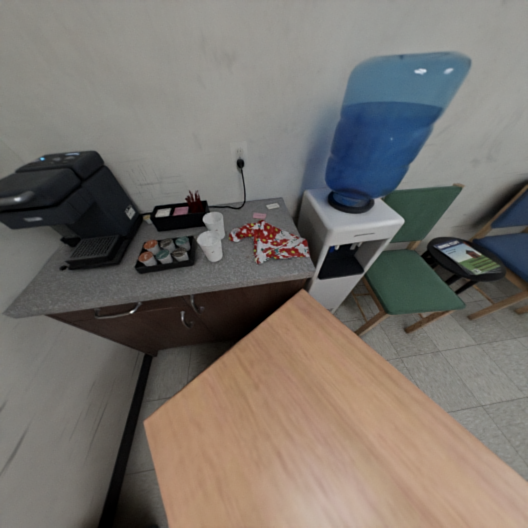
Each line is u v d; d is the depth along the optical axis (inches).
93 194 22.01
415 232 41.80
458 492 13.83
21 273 23.55
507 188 42.67
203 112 24.04
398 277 41.03
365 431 16.32
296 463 15.21
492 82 25.91
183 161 28.37
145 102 22.51
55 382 25.74
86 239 26.06
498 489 13.84
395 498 13.78
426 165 34.89
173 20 18.12
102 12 17.22
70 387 27.64
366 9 19.26
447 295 37.33
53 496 23.79
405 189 35.01
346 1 18.68
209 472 15.10
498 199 45.20
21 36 17.63
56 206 17.81
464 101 27.29
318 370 19.69
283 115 25.52
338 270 33.85
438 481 14.23
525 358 45.08
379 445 15.69
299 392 18.46
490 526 12.78
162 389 44.24
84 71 19.89
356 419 16.89
